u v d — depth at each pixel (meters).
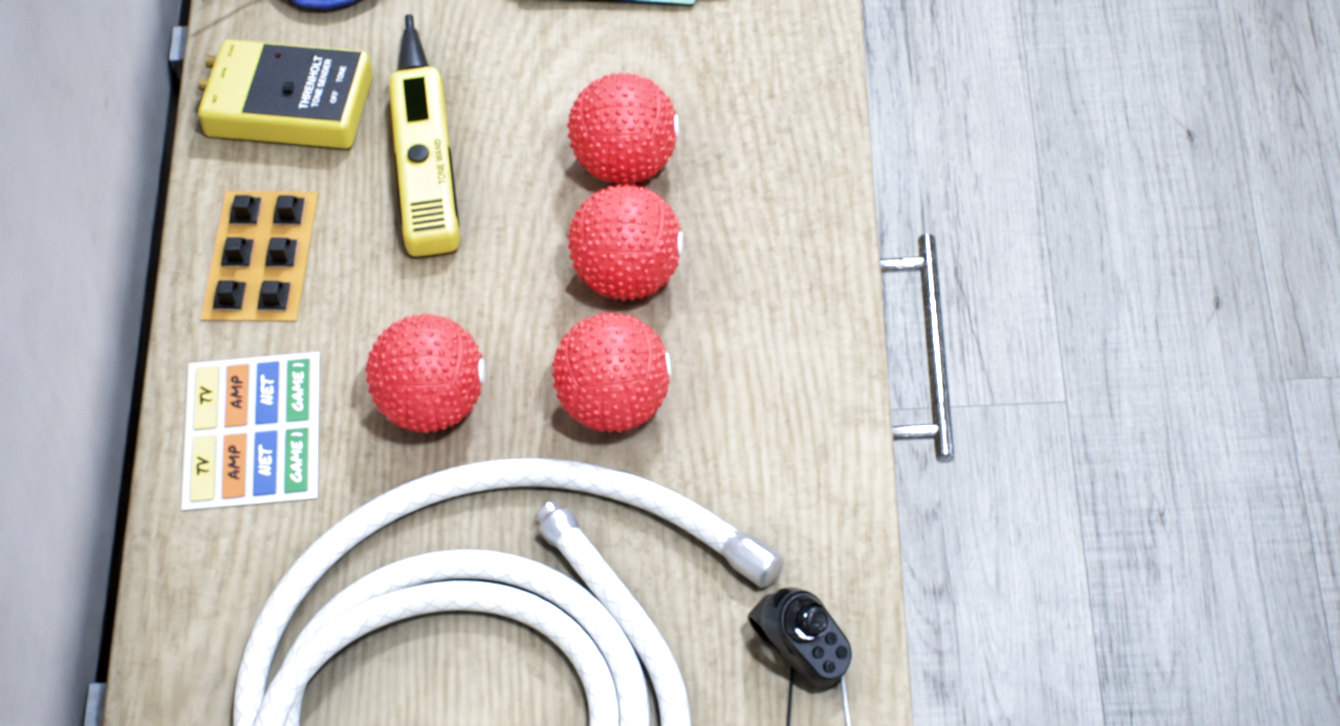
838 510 1.491
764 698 1.426
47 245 1.454
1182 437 2.380
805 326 1.565
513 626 1.461
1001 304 2.477
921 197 2.556
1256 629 2.264
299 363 1.571
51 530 1.436
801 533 1.484
